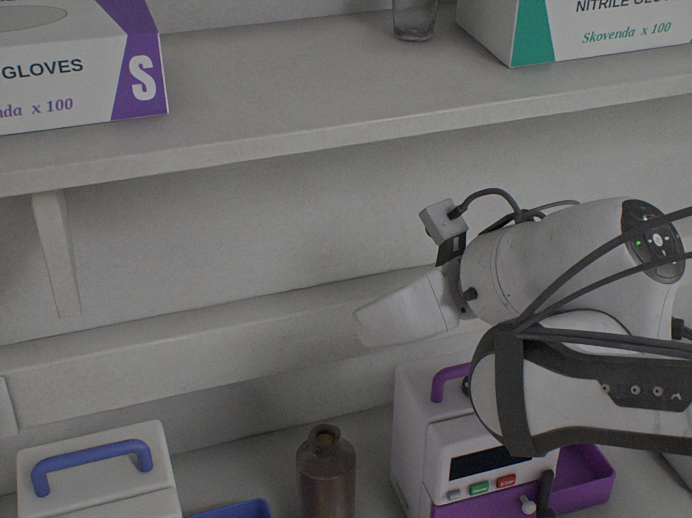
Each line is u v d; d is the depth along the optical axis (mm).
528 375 637
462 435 947
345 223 1068
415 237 1114
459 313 822
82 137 692
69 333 1026
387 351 1211
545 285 718
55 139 689
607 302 697
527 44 795
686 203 1233
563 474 1156
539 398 632
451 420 965
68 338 1019
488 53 833
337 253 1089
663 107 1124
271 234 1043
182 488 1141
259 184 1000
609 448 1201
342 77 787
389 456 1186
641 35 829
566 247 696
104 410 1046
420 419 979
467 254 793
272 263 1067
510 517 1041
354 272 1115
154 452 926
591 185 1159
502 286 753
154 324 1040
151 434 946
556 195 1150
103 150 675
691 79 799
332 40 857
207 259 1034
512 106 754
